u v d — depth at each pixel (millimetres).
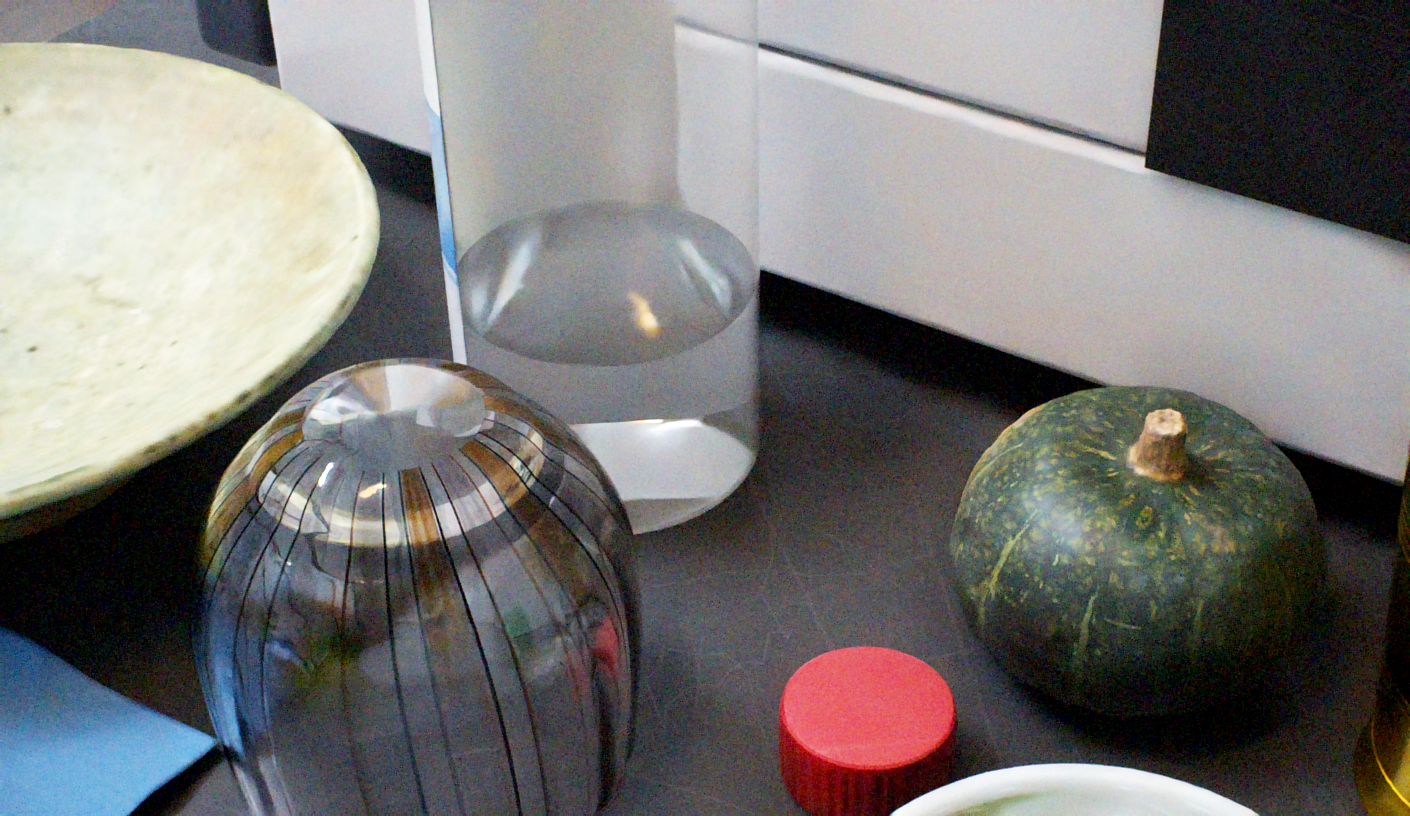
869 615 455
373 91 568
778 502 486
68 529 483
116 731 427
